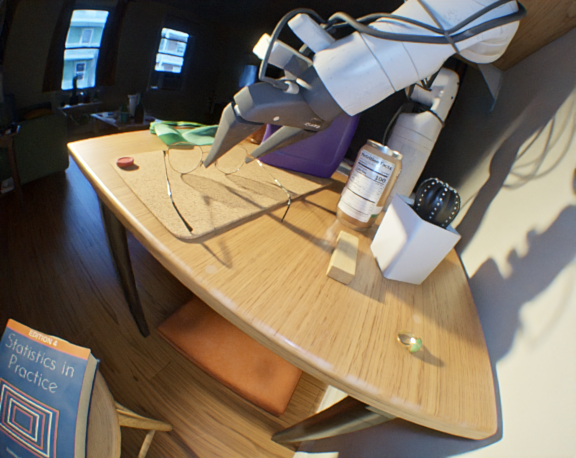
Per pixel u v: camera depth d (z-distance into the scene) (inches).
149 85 115.19
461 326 7.52
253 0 78.25
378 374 5.07
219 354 25.73
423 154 14.06
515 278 7.81
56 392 5.31
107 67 77.71
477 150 19.38
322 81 6.70
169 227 7.47
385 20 4.61
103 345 22.65
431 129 12.87
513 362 5.18
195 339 26.31
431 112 12.09
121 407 13.51
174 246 6.96
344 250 8.87
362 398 4.87
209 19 115.75
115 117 62.65
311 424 12.88
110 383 18.89
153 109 130.36
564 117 4.63
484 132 18.22
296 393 27.56
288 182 14.90
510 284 8.06
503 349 6.29
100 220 42.77
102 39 66.89
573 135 4.04
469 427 3.52
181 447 16.28
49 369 6.01
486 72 15.05
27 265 23.48
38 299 20.88
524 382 3.87
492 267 10.53
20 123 25.36
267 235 9.19
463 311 8.50
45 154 38.17
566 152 4.85
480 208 15.18
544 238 6.26
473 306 9.10
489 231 12.50
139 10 70.20
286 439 17.09
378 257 9.94
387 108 119.54
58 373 6.26
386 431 10.61
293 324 5.91
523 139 9.83
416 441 7.42
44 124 33.37
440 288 9.68
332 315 6.58
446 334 6.93
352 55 5.56
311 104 7.43
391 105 117.53
